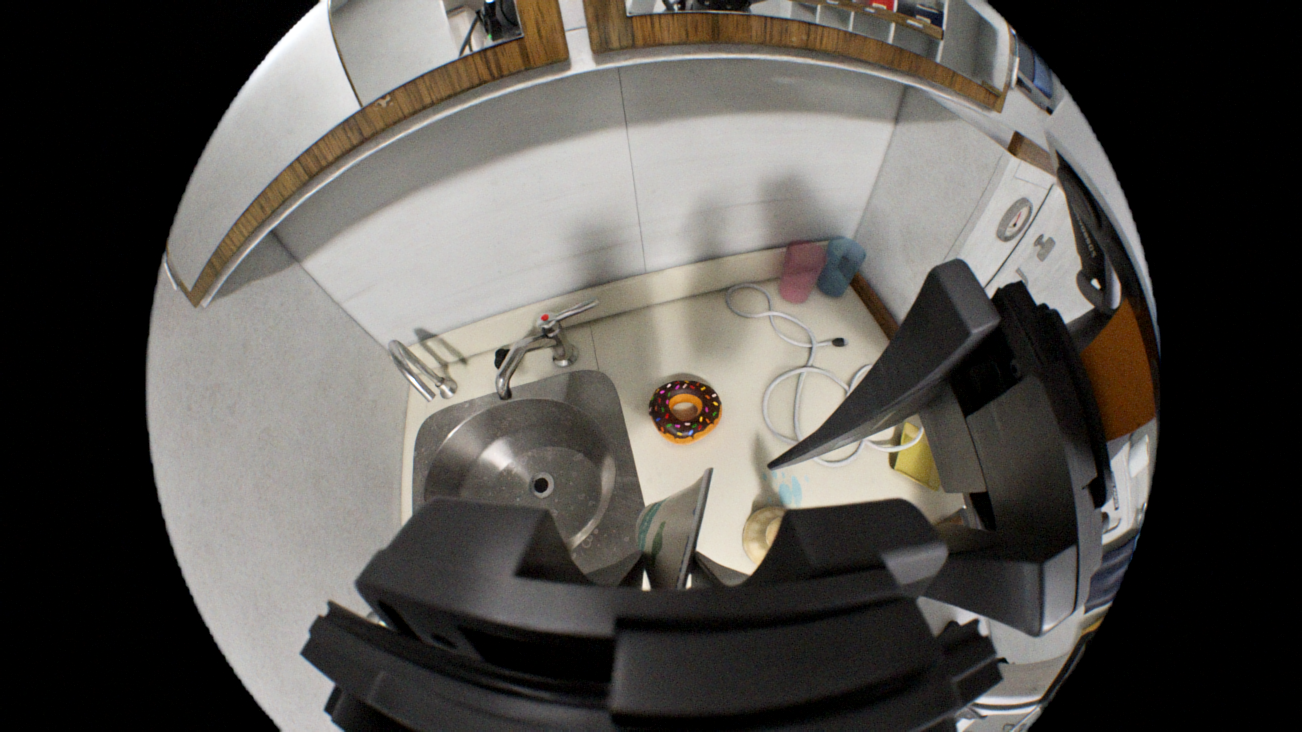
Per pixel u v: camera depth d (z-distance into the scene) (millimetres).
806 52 151
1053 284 486
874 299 529
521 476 588
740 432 462
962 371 107
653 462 452
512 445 597
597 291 524
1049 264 384
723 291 591
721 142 360
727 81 288
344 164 137
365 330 446
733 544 391
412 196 308
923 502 381
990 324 51
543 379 529
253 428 201
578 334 569
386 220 317
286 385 265
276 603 154
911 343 79
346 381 383
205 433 126
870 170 422
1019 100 226
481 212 362
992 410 66
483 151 297
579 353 550
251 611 112
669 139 345
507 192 352
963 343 58
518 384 530
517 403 525
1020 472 54
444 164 292
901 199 404
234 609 87
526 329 553
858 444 435
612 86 275
